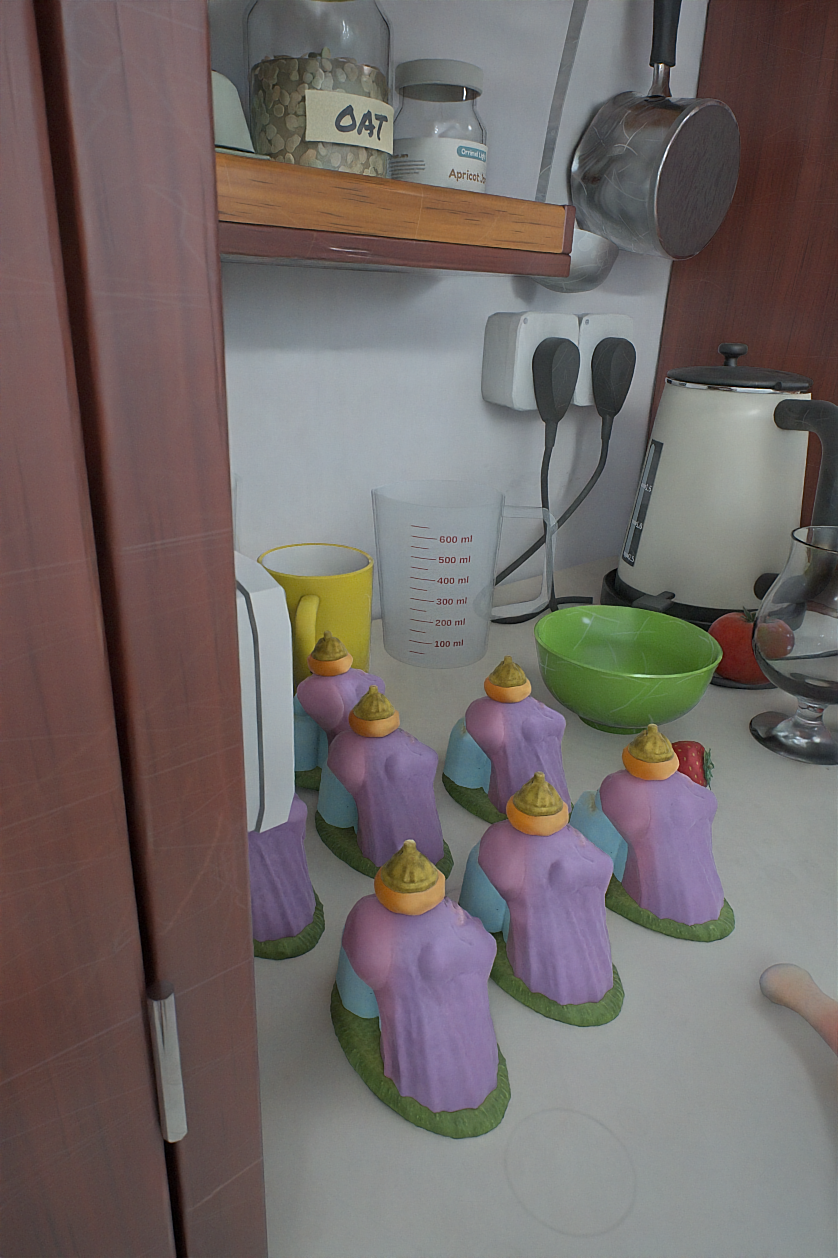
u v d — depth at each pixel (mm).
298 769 484
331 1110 293
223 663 151
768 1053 323
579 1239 256
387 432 686
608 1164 279
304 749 480
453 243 500
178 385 129
